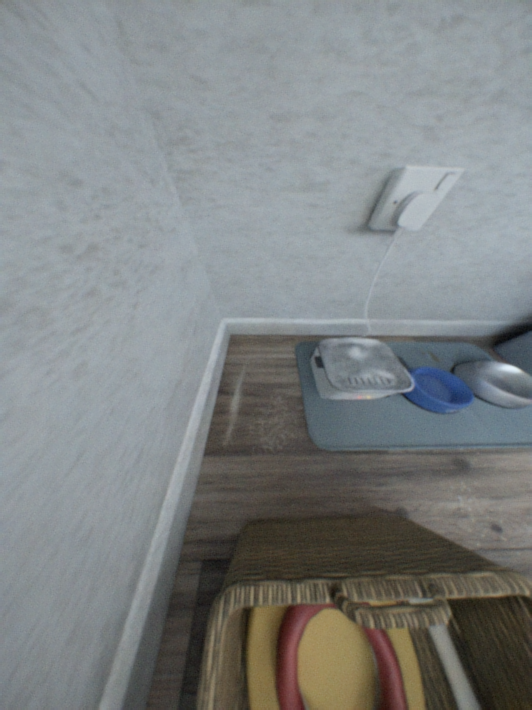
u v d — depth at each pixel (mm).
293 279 417
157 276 219
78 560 128
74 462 125
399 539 225
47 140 108
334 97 192
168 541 224
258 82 183
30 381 101
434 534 235
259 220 301
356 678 183
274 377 491
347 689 179
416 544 214
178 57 170
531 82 185
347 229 316
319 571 172
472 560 184
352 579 160
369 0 149
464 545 271
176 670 197
